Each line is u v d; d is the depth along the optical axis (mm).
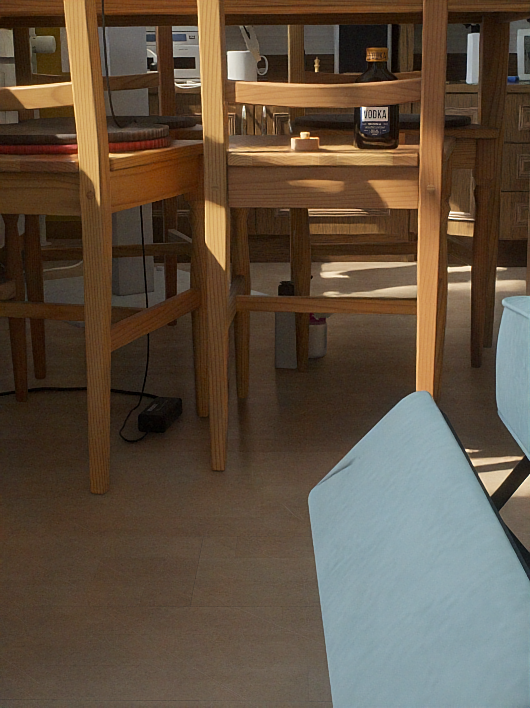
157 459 1735
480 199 2146
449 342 2431
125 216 2828
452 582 790
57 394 2076
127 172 1596
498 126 2265
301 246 2144
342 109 3259
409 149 1638
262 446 1790
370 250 2334
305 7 1644
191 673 1131
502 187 3179
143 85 2441
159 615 1249
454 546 830
